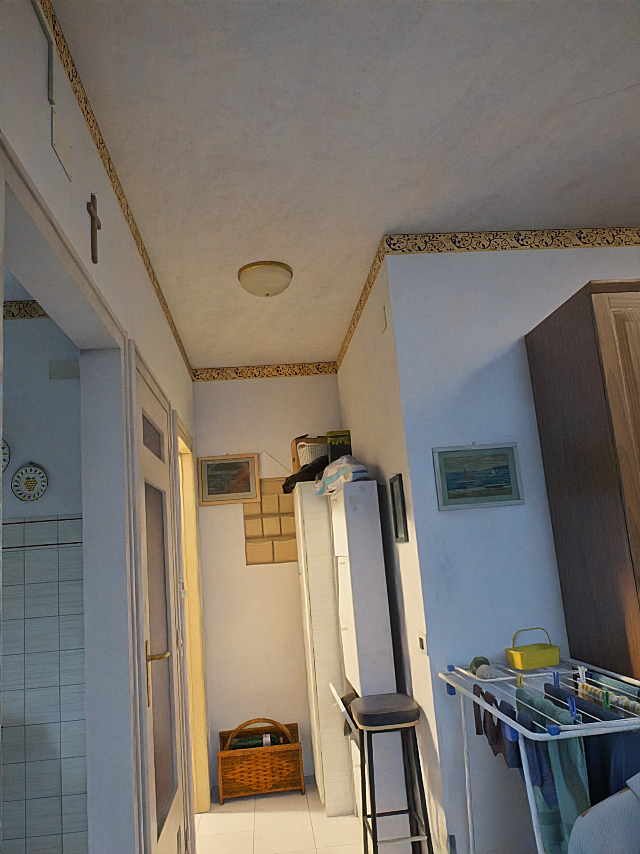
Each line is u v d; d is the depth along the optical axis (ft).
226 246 9.301
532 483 8.812
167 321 11.128
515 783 8.067
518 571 8.570
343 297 11.555
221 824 11.489
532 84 6.439
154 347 9.439
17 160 3.861
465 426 8.884
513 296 9.308
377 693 9.681
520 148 7.504
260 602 14.241
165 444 9.725
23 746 9.282
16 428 10.140
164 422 9.770
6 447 10.014
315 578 12.188
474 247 9.401
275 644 14.101
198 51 5.674
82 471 6.512
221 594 14.204
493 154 7.581
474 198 8.538
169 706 8.846
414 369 8.976
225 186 7.792
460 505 8.618
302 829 11.010
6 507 9.905
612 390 7.113
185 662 10.207
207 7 5.223
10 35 4.072
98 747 6.049
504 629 8.413
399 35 5.679
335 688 11.849
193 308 11.489
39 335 10.447
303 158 7.363
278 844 10.510
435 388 8.950
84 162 5.849
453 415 8.899
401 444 9.045
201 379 15.065
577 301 7.620
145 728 6.661
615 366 7.170
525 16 5.575
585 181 8.331
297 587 14.367
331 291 11.242
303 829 11.007
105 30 5.362
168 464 9.911
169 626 9.157
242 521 14.537
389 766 9.502
